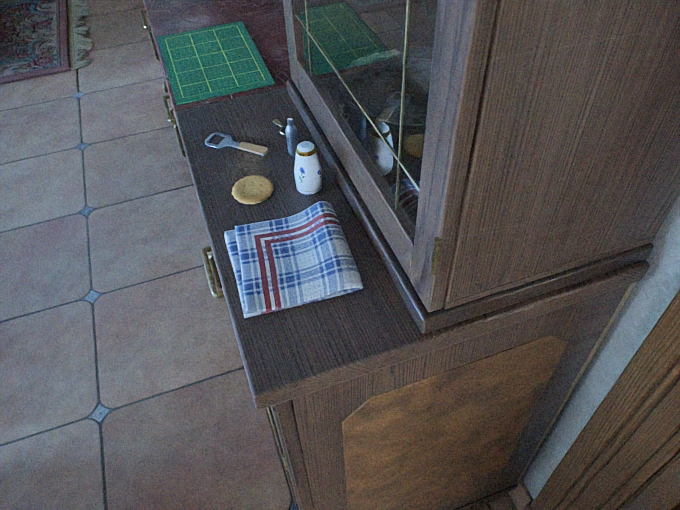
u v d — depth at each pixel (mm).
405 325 632
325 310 650
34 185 2238
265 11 1201
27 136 2474
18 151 2399
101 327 1748
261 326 638
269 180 805
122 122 2523
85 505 1380
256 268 686
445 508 1191
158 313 1778
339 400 659
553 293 655
